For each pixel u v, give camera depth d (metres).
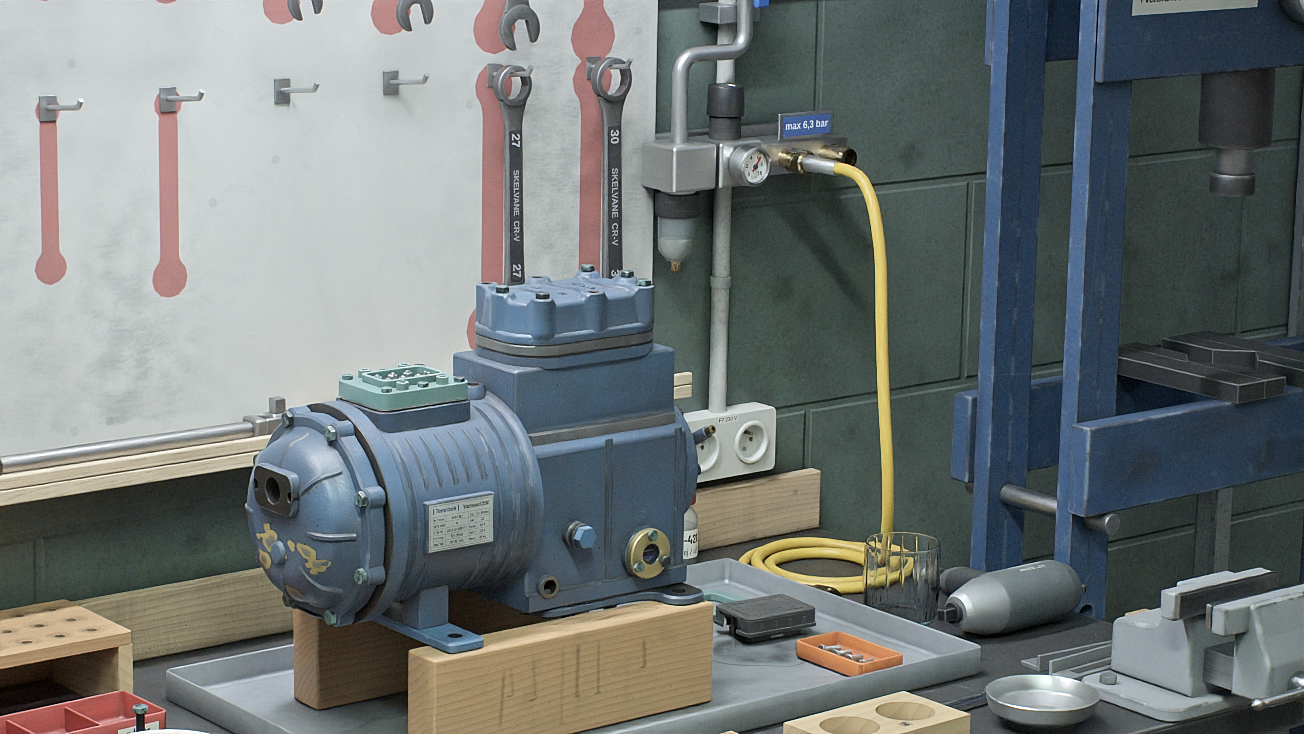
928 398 3.840
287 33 3.161
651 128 3.474
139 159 3.081
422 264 3.314
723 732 2.978
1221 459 3.567
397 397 2.871
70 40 3.011
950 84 3.770
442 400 2.904
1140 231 4.025
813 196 3.665
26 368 3.044
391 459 2.832
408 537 2.830
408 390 2.880
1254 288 4.184
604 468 2.998
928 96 3.751
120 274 3.091
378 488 2.816
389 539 2.822
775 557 3.556
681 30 3.498
